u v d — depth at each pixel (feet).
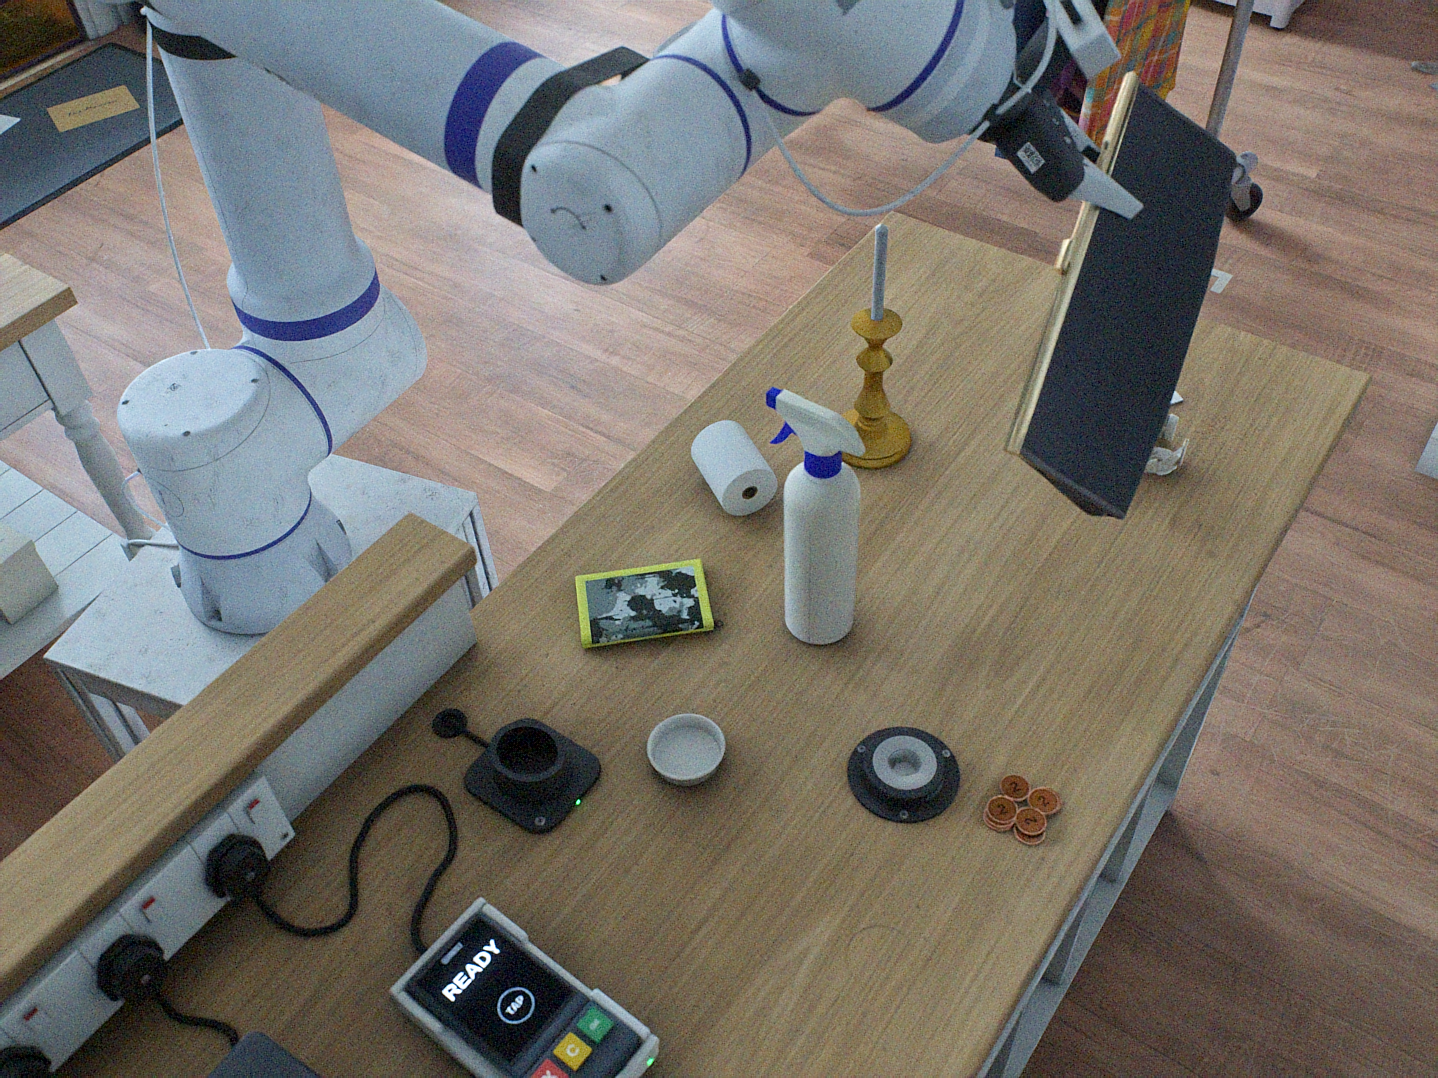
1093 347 3.212
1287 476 4.474
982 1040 3.226
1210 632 4.040
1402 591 7.982
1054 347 3.150
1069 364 3.177
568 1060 3.079
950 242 5.461
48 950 3.009
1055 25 2.757
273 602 4.958
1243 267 10.207
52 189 11.654
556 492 8.858
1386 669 7.600
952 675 3.972
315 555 5.062
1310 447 4.563
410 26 2.858
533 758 3.801
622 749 3.842
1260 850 6.862
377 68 2.867
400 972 3.408
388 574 3.692
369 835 3.684
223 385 4.583
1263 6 12.617
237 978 3.415
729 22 2.882
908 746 3.737
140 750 3.324
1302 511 8.458
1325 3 13.021
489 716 3.941
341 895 3.563
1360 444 8.846
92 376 9.896
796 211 10.973
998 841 3.590
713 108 2.851
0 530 7.385
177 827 3.199
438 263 10.688
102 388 9.796
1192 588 4.161
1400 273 10.075
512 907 3.518
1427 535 8.277
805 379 4.916
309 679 3.454
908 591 4.201
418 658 3.907
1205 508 4.390
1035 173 2.969
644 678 4.012
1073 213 10.788
